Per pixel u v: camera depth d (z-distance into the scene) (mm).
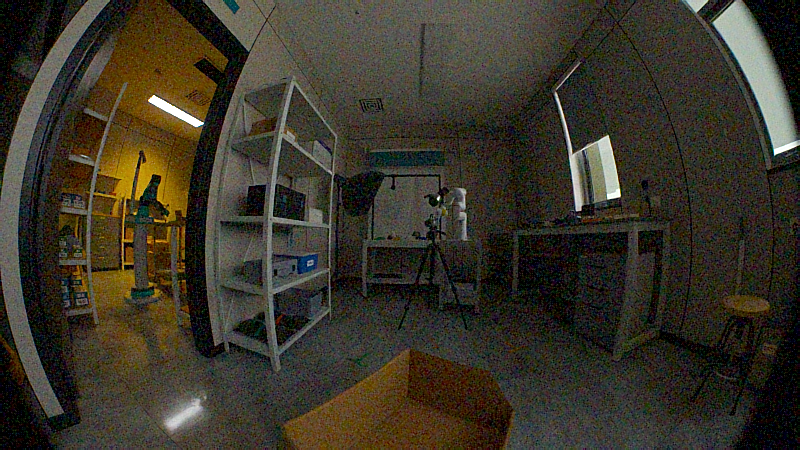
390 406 643
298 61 1652
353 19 1381
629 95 799
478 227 3183
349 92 2551
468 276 3127
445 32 1495
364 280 2423
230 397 544
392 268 3258
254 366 829
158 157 2414
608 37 752
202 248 848
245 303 1164
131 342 491
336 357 1079
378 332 1470
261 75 1191
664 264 610
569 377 654
